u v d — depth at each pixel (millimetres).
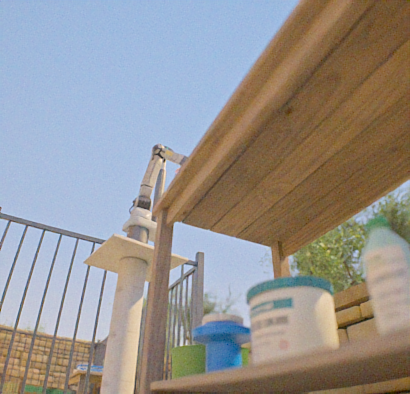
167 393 807
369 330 1047
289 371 382
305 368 360
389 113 759
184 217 1168
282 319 634
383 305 440
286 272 1243
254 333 675
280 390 787
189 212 1155
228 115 779
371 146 857
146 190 1506
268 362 421
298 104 747
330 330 633
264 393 924
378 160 904
